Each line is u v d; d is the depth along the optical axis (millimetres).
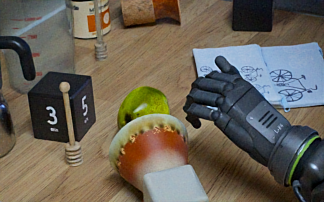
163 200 754
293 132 754
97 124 1004
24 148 966
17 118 1034
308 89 1026
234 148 930
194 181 774
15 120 1030
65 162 931
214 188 862
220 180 874
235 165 898
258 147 767
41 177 906
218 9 1317
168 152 806
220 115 770
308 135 747
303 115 986
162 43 1210
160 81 1097
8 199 872
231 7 1321
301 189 751
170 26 1267
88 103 979
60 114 948
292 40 1187
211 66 1089
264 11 1200
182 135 834
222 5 1332
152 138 811
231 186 862
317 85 1032
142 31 1257
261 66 1081
